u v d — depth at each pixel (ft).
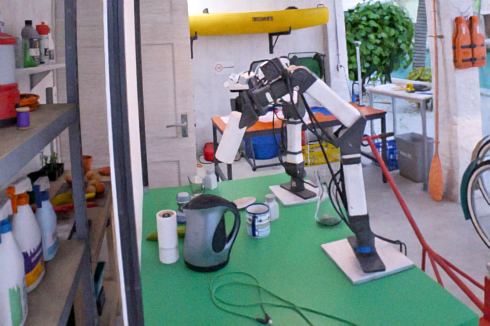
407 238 7.465
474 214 6.852
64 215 4.186
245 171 13.237
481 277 5.727
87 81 7.534
